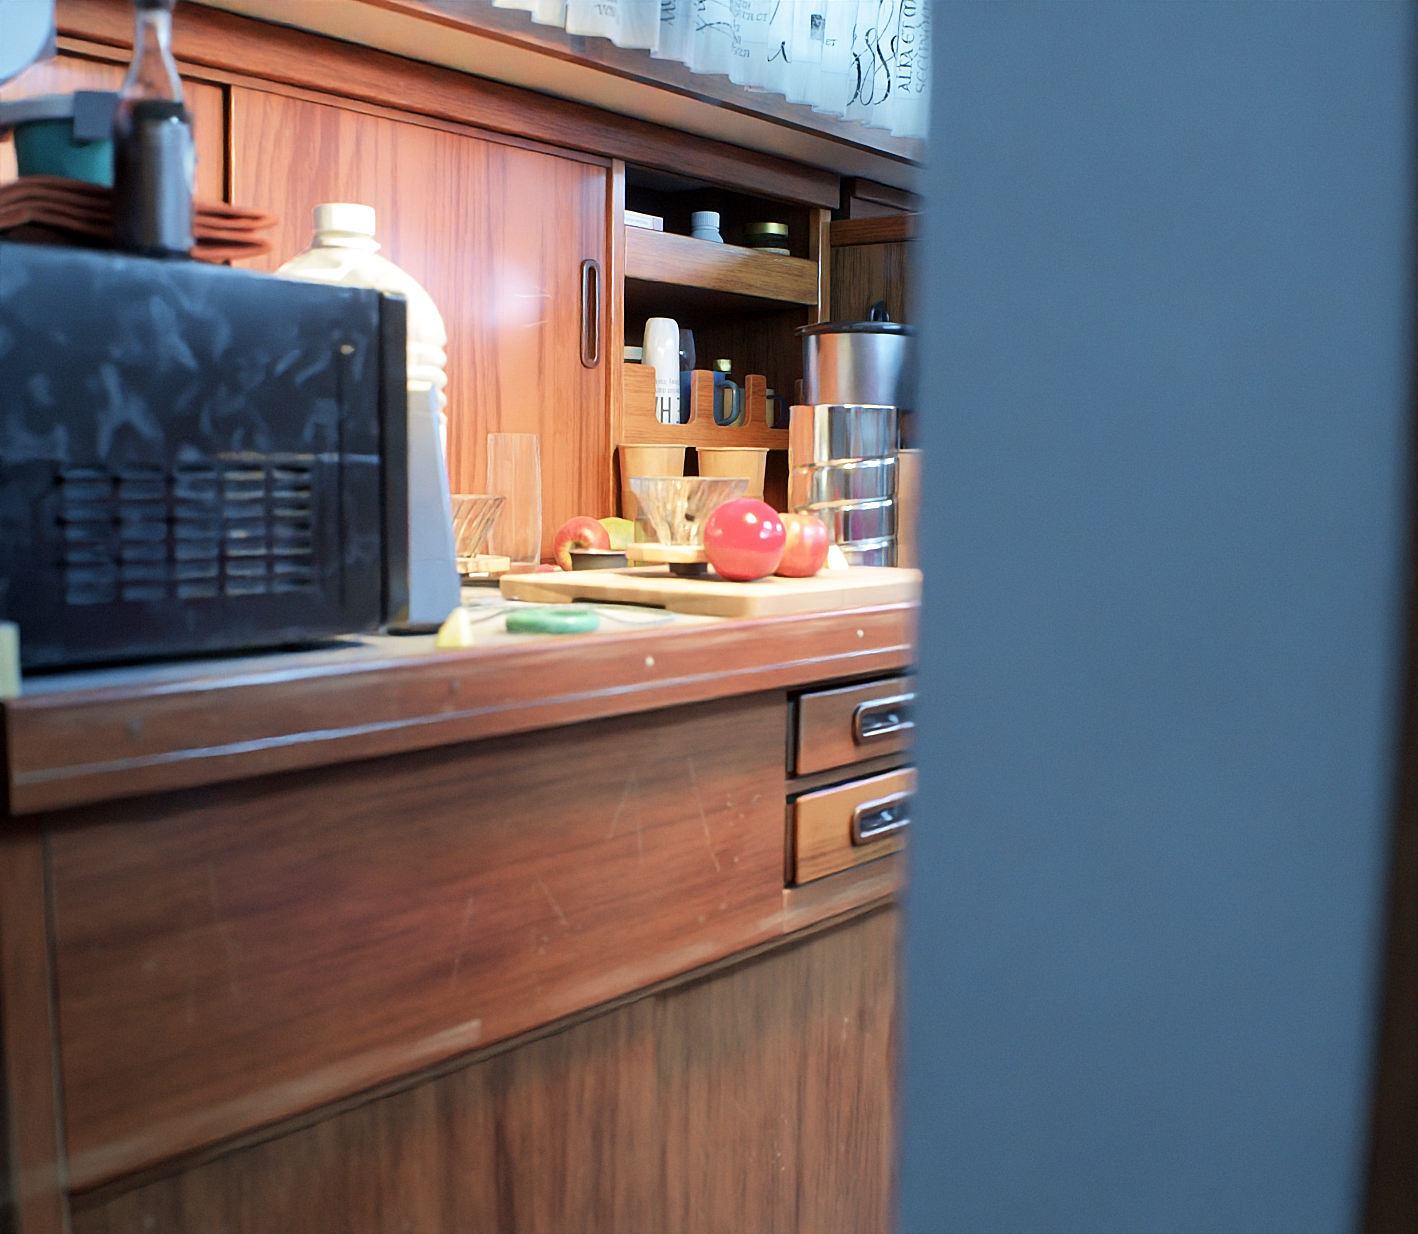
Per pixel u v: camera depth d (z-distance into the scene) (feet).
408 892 3.356
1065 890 1.288
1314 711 1.152
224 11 4.992
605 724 3.817
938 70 1.305
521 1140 3.739
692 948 4.148
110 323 2.942
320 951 3.179
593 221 6.489
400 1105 3.428
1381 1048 1.120
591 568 5.405
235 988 3.020
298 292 3.277
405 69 5.556
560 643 3.565
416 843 3.365
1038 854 1.301
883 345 6.649
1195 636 1.205
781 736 4.398
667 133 6.693
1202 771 1.209
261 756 2.942
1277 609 1.164
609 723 3.829
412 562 3.757
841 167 7.587
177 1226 2.987
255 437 3.220
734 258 7.203
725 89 6.075
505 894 3.588
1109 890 1.264
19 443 2.816
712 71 5.739
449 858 3.444
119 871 2.805
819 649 4.376
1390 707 1.117
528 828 3.632
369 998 3.289
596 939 3.845
